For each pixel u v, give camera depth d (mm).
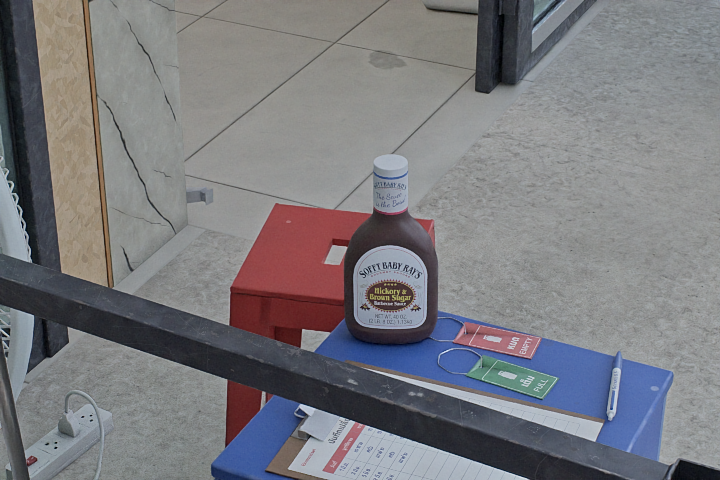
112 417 2813
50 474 2657
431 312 1951
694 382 2907
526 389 1890
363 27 4325
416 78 4042
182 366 2948
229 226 3394
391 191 1872
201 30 4305
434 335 1990
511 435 955
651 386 1898
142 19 3055
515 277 3219
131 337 1053
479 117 3850
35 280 1079
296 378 1004
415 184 3557
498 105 3907
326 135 3765
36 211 2817
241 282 2344
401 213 1891
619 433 1819
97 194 3059
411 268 1913
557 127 3803
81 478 2667
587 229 3386
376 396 983
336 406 1000
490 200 3494
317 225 2489
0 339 1165
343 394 993
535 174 3598
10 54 2667
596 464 935
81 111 2946
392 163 1871
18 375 1523
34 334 2916
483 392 1881
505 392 1887
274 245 2436
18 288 1080
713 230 3383
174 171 3296
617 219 3423
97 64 2950
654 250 3311
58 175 2925
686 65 4113
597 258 3283
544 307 3123
